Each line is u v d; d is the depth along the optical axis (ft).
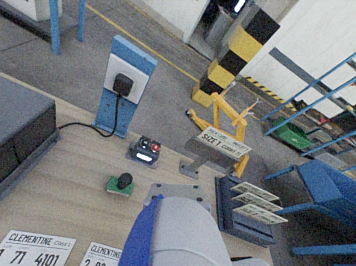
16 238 0.923
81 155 1.329
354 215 5.253
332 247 4.523
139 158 1.518
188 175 1.766
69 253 0.985
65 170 1.215
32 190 1.067
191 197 0.525
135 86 1.179
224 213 1.663
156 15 11.234
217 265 0.263
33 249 0.929
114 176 1.362
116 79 1.074
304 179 5.603
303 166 5.758
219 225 1.588
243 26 5.904
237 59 6.382
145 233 0.296
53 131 1.239
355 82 7.433
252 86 14.250
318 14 10.620
